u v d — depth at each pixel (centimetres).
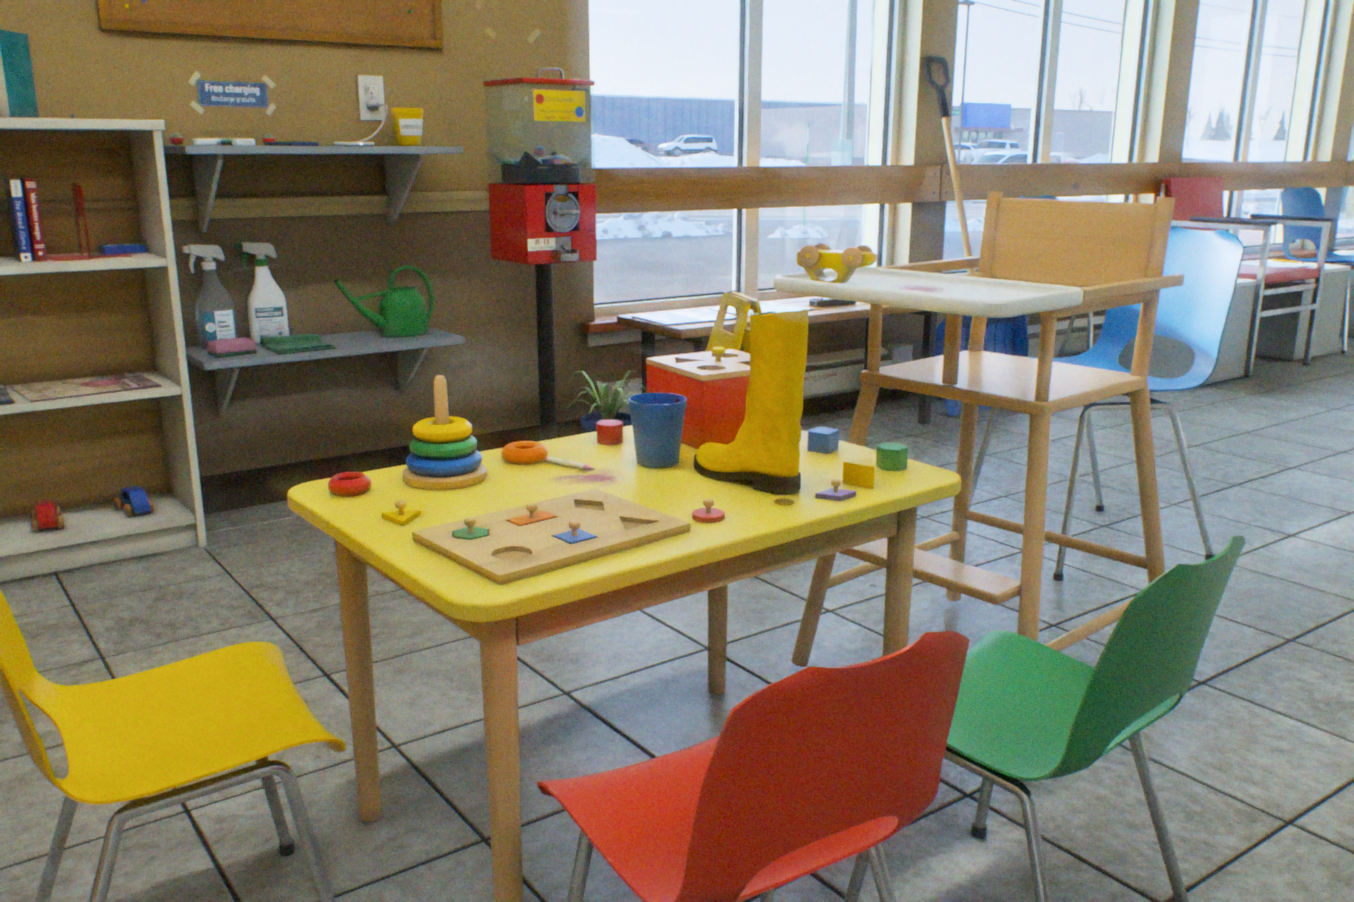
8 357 270.2
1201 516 270.0
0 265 245.3
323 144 303.6
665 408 161.8
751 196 385.0
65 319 275.6
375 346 296.8
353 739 163.3
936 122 436.4
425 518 142.7
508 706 125.9
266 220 299.1
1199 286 269.7
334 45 299.9
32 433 276.6
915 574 186.2
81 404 257.9
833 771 97.0
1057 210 205.7
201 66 282.3
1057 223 205.9
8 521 273.7
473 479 156.3
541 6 331.7
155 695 139.9
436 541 131.1
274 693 139.2
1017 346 443.7
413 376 332.6
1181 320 274.1
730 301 293.8
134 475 292.3
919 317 453.9
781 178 391.0
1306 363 520.3
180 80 280.2
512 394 353.2
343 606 157.5
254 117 292.0
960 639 99.9
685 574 139.5
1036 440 176.3
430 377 335.8
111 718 135.4
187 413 271.4
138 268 282.7
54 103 265.7
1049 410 176.2
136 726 133.8
